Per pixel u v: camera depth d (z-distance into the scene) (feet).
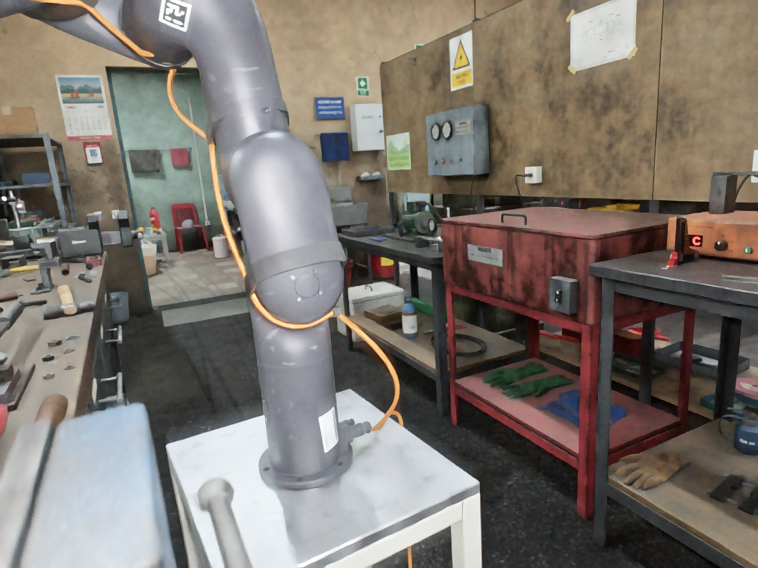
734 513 4.196
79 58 13.359
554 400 6.275
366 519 1.871
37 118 13.198
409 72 10.430
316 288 1.725
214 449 2.428
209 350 11.481
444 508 1.965
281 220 1.641
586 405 5.082
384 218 18.100
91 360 3.120
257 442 2.463
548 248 5.146
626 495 4.609
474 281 6.370
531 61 7.452
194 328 13.255
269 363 2.019
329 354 2.110
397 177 11.605
